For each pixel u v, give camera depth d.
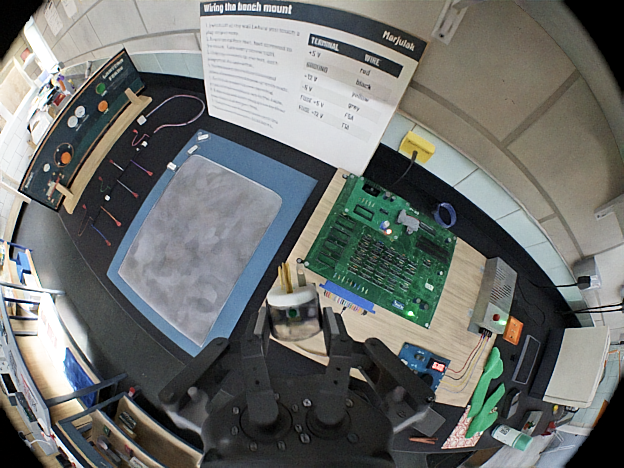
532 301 0.381
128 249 0.373
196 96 0.497
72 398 0.402
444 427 0.294
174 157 0.438
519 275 0.397
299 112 0.368
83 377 0.662
